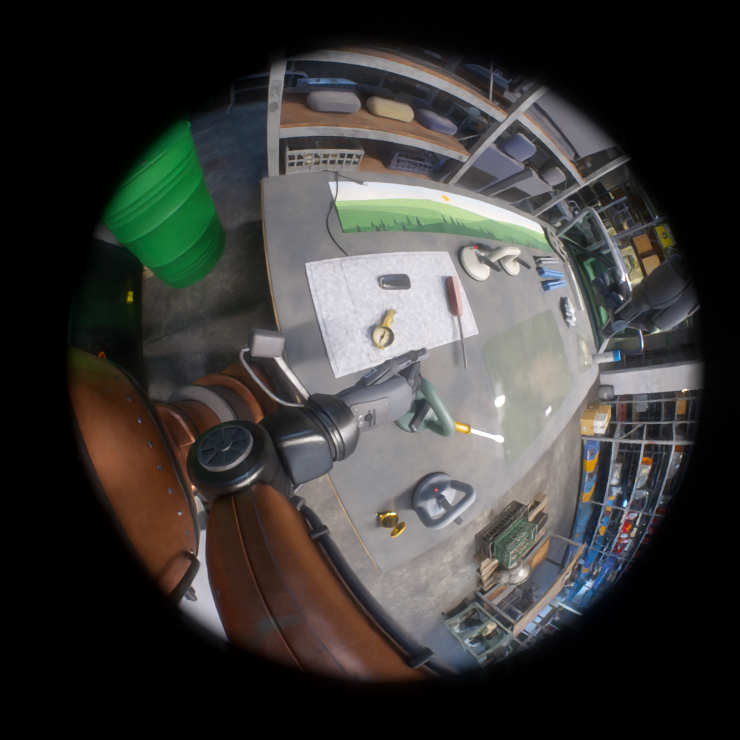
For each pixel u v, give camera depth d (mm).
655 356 3122
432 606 1230
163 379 830
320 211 414
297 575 52
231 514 70
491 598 1299
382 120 562
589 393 2692
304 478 147
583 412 2513
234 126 1004
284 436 129
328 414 157
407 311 456
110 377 92
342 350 398
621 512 2067
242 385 628
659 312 52
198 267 873
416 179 543
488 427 512
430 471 438
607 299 105
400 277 445
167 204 394
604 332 106
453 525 446
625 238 1925
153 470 104
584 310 957
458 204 586
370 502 384
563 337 748
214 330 995
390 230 470
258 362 990
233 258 1060
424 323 468
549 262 743
